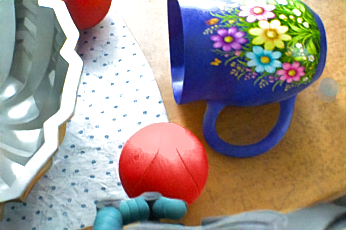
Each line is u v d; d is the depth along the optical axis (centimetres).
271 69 33.2
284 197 35.9
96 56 43.6
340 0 47.2
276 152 38.0
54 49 37.2
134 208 23.8
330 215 13.6
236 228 16.1
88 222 35.2
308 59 34.0
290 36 33.0
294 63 33.6
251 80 33.5
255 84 33.8
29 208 35.8
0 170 36.7
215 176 37.1
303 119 39.6
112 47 44.1
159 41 44.4
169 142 31.3
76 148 38.6
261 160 37.7
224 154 36.9
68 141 38.9
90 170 37.5
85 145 38.7
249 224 16.0
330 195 36.1
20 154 37.3
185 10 32.5
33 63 39.2
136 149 31.6
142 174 30.9
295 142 38.4
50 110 37.4
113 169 37.5
